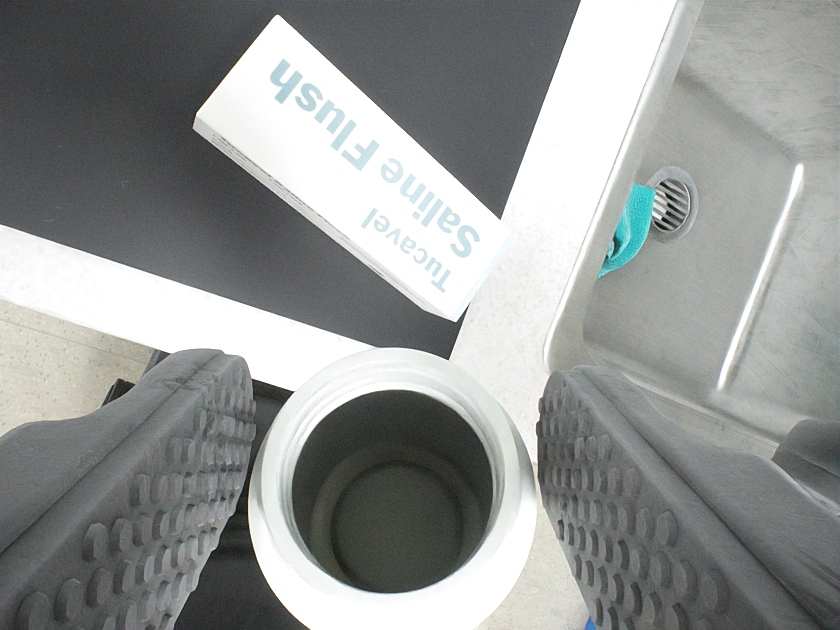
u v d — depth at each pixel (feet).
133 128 0.948
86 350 3.646
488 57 1.171
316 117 0.913
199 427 0.231
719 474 0.186
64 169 0.918
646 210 2.052
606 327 2.095
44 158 0.906
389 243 0.989
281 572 0.287
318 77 0.905
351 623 0.277
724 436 1.608
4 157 0.885
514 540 0.295
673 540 0.168
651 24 1.328
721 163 2.201
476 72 1.166
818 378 2.069
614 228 1.362
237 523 1.787
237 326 1.069
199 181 0.998
